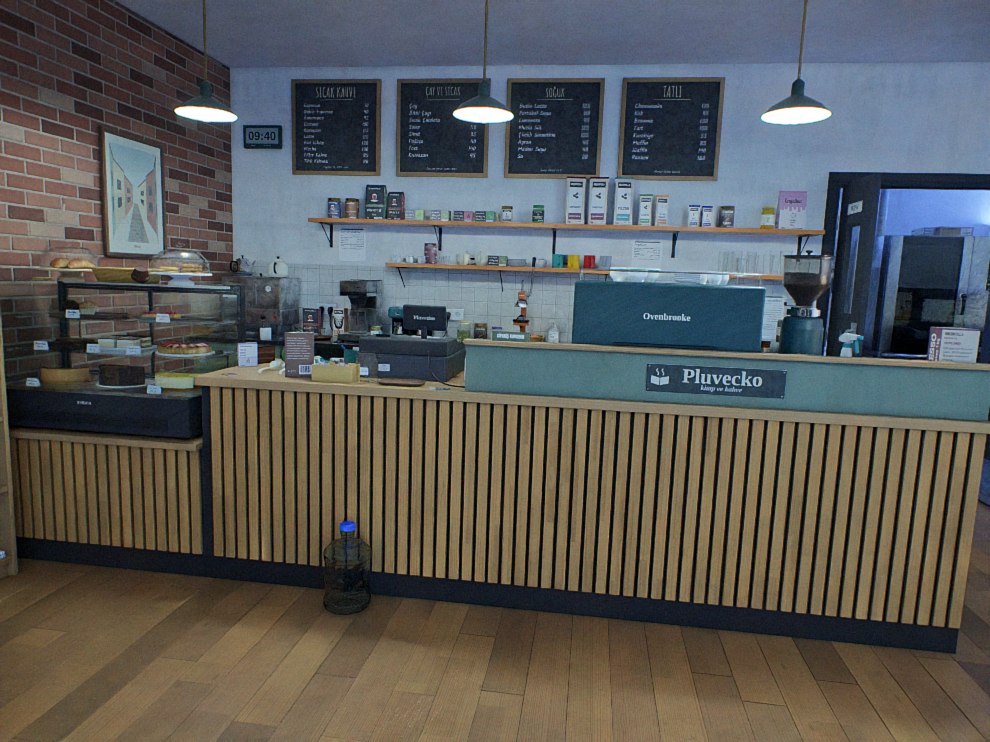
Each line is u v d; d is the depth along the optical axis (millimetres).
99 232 3760
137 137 4026
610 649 2532
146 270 2933
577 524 2718
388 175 4920
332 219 4771
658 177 4631
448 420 2737
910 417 2479
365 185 4953
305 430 2832
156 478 2961
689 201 4648
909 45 4045
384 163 4912
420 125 4823
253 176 5065
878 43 4030
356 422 2795
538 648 2521
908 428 2465
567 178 4631
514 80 4681
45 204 3382
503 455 2743
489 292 4919
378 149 4879
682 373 2589
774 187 4559
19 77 3195
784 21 3748
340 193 4988
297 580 2943
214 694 2181
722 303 2609
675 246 4624
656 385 2609
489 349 2687
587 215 4757
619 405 2603
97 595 2804
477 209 4861
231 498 2923
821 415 2501
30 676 2241
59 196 3471
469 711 2141
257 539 2931
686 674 2387
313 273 5089
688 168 4605
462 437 2747
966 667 2495
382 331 5073
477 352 2695
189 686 2218
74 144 3546
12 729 1985
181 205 4489
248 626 2603
